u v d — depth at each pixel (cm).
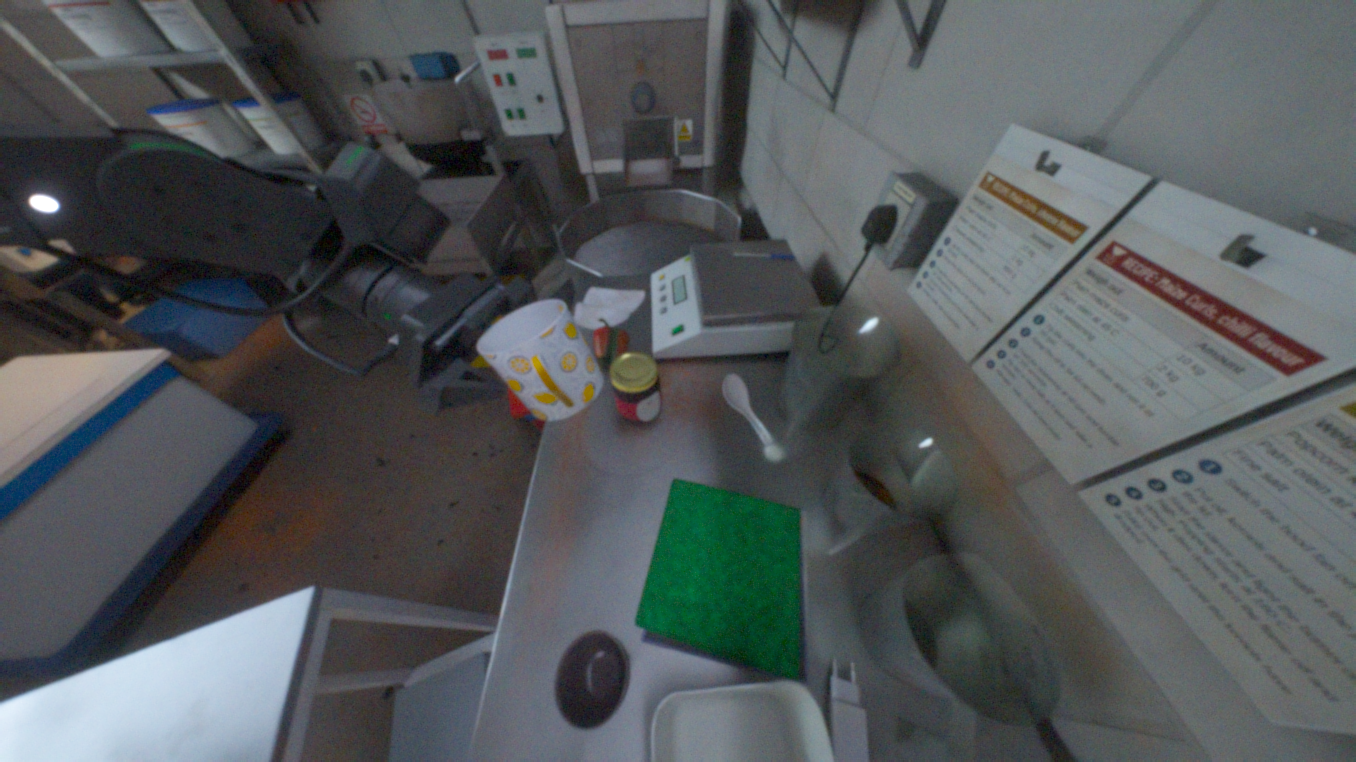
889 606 32.5
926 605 39.5
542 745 34.8
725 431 58.2
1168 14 24.7
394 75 169.3
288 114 160.8
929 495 40.8
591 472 54.2
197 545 133.0
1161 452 26.3
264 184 19.7
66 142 15.5
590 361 30.3
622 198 138.3
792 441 56.5
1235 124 22.1
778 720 35.1
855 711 34.1
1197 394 23.1
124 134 18.5
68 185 16.0
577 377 28.8
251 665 37.5
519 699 37.2
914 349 52.0
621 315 78.4
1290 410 19.7
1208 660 24.5
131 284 20.0
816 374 45.6
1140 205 25.3
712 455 55.4
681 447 56.5
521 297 32.2
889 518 37.0
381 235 25.5
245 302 214.3
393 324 27.0
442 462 152.6
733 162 167.6
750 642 39.0
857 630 40.0
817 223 81.7
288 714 35.5
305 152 159.7
